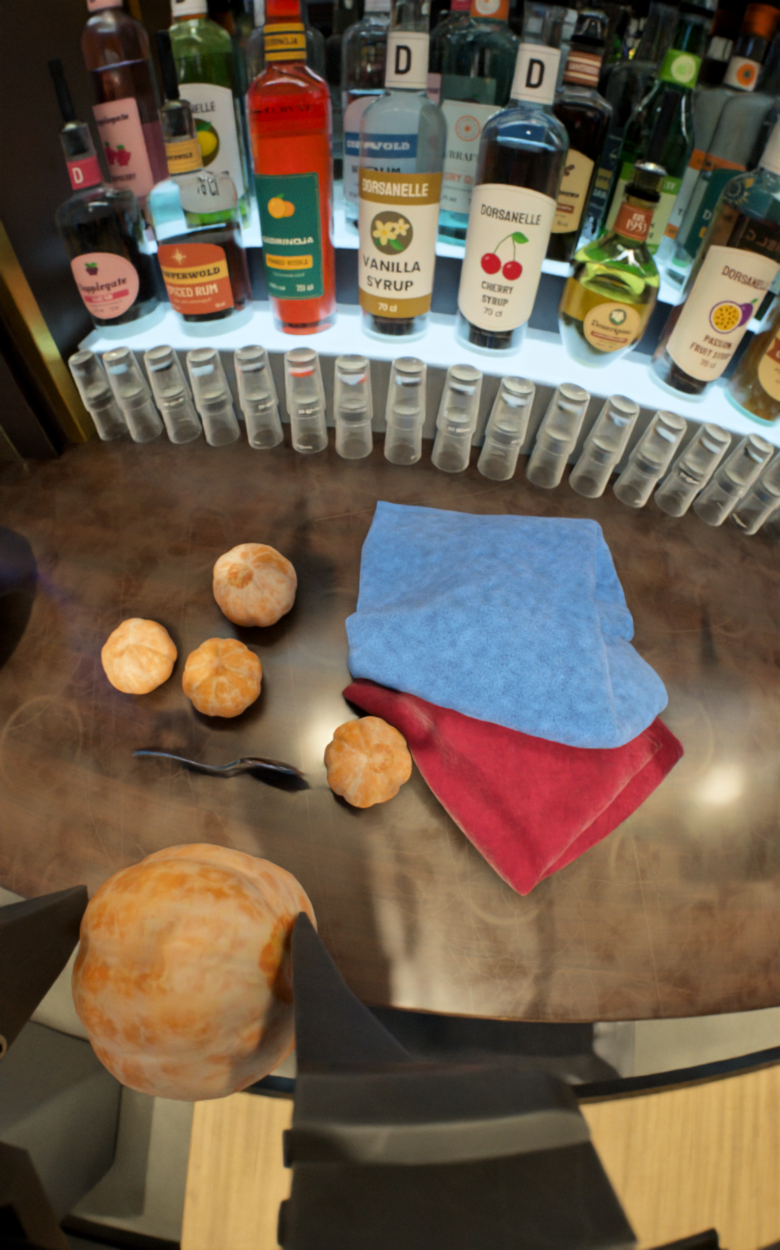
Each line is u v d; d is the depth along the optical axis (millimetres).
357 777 290
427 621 341
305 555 423
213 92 293
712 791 321
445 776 302
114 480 471
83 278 374
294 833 307
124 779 318
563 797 301
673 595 413
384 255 348
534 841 280
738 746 339
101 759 325
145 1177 716
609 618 378
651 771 317
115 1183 695
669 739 331
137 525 439
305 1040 53
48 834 293
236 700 320
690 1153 220
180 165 301
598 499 472
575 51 240
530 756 319
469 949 270
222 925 87
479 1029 791
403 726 313
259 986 83
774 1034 885
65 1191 533
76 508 451
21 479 476
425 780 307
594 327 362
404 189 296
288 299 396
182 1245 186
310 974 73
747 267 279
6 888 270
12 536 432
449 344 429
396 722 316
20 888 270
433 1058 760
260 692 358
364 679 354
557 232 370
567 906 283
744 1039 892
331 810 316
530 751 321
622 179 318
